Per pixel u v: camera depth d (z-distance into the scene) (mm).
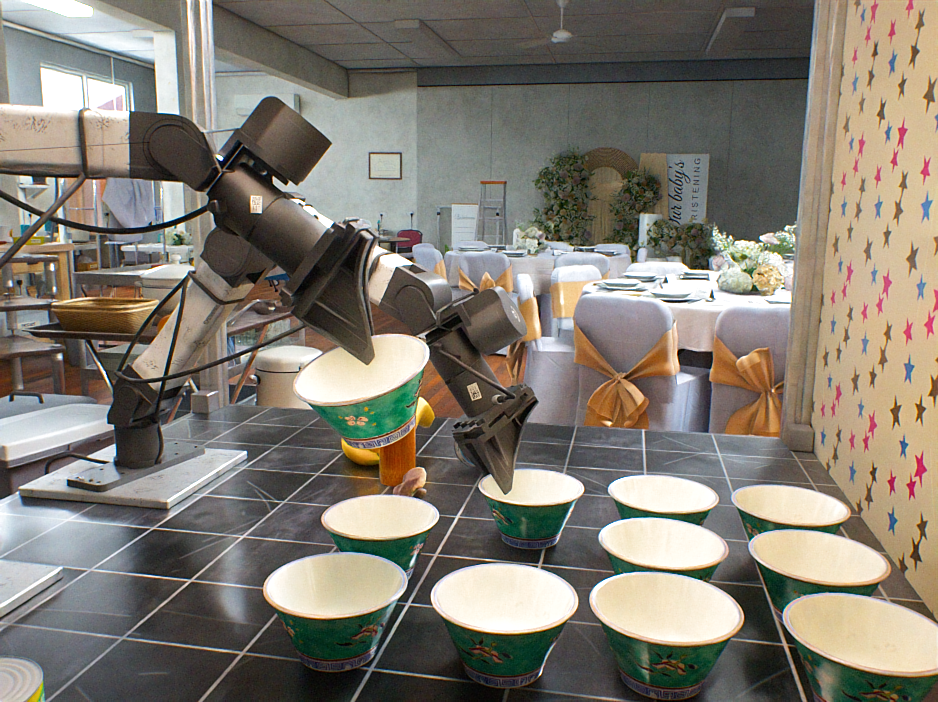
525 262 6419
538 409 4010
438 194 13101
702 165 11468
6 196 699
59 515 1025
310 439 1367
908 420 886
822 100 1270
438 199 13115
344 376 765
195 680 673
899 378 921
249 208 727
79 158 702
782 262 3849
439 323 944
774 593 762
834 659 593
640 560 846
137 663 697
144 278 2552
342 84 12850
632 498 981
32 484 1101
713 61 11940
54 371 4010
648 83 12187
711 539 816
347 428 697
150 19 7713
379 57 12007
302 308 738
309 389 730
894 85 987
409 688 664
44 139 697
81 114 695
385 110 13062
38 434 1967
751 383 2978
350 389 766
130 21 7735
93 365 3138
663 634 715
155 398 1104
